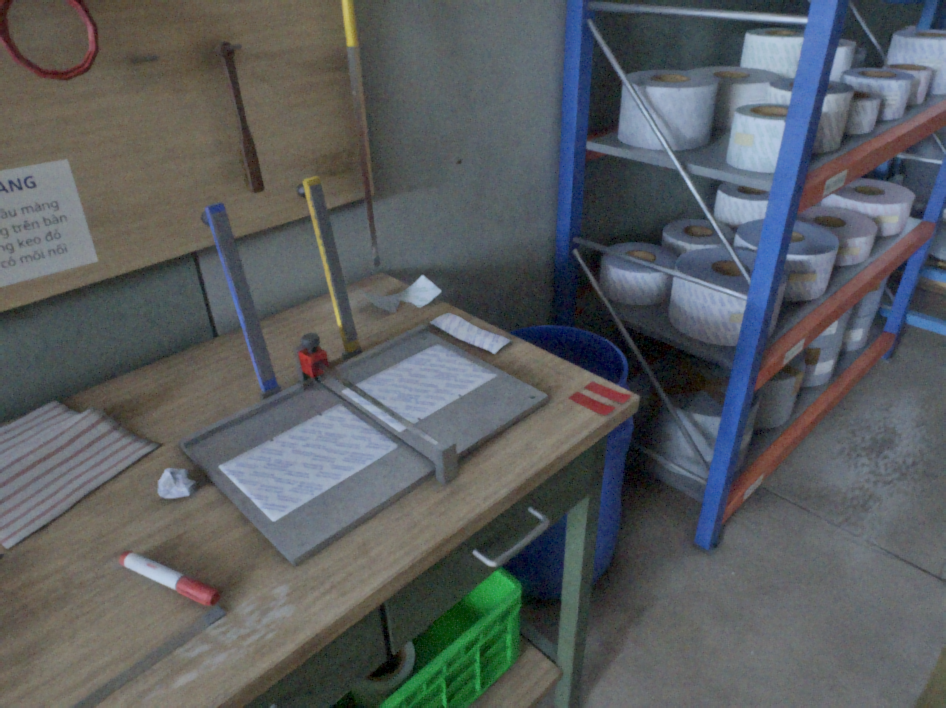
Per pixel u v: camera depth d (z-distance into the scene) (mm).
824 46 1184
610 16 1636
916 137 1773
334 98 1183
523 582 1703
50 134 909
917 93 1897
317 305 1307
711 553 1852
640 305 1883
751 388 1593
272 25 1061
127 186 1001
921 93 1901
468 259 1606
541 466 909
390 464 900
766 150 1418
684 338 1731
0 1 802
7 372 998
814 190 1397
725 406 1631
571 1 1505
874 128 1721
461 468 908
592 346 1675
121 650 690
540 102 1577
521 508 953
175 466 925
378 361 1112
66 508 858
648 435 2017
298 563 776
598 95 1717
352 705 1324
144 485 894
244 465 904
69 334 1039
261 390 1018
